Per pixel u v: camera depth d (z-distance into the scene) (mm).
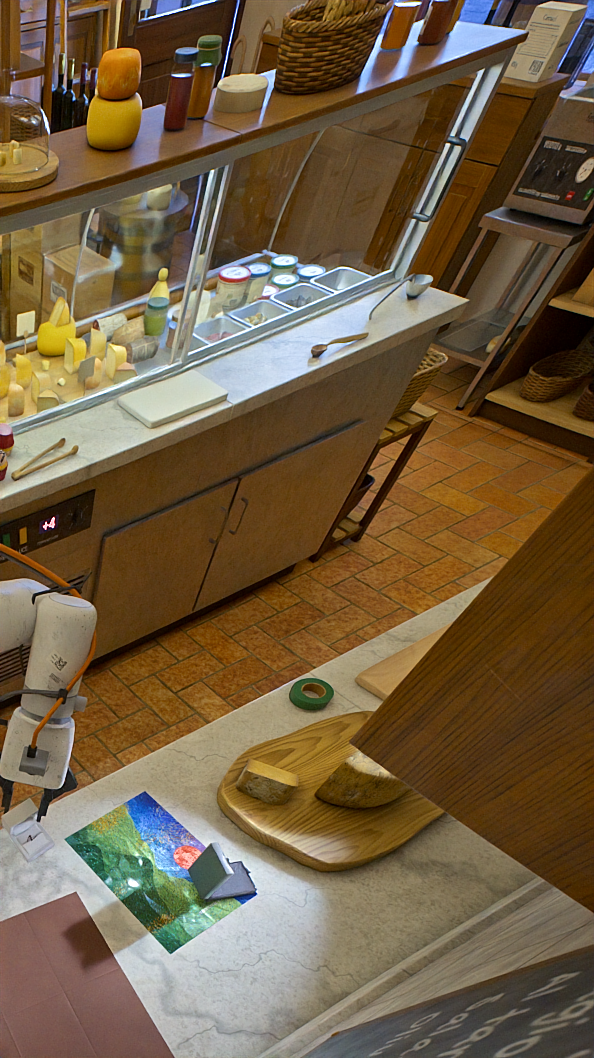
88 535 1925
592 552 378
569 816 449
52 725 713
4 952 900
